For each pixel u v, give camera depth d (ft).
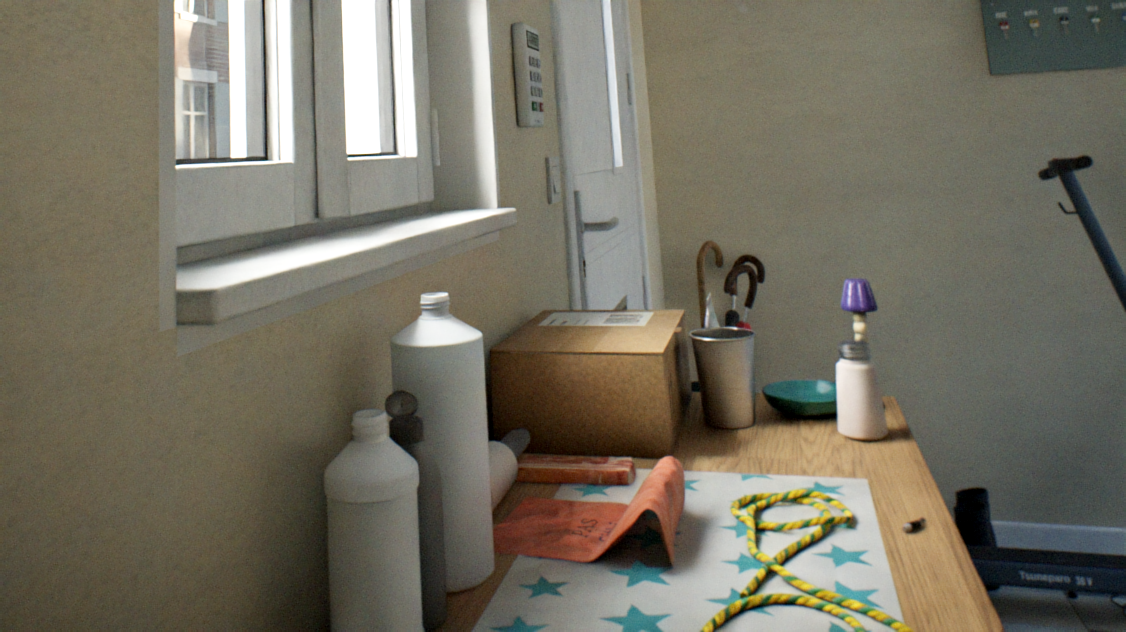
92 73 1.928
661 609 2.551
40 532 1.687
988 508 9.007
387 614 2.257
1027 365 9.298
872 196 9.907
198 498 2.131
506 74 4.992
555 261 5.650
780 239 10.123
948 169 9.724
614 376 3.869
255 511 2.345
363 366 3.006
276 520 2.433
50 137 1.800
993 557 8.081
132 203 2.009
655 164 10.615
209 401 2.205
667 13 10.788
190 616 2.065
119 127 1.992
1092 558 8.015
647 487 2.979
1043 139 9.502
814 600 2.511
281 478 2.475
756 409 4.406
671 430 3.855
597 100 7.570
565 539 3.005
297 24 3.384
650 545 2.962
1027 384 9.278
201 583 2.113
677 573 2.759
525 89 5.093
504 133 4.845
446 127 4.725
